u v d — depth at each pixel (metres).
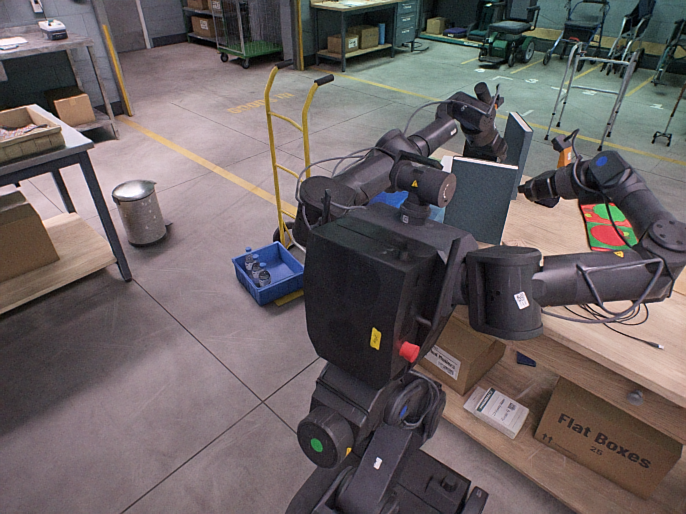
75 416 1.925
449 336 1.748
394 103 5.215
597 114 4.889
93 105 4.707
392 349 0.769
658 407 1.076
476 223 1.396
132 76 6.183
